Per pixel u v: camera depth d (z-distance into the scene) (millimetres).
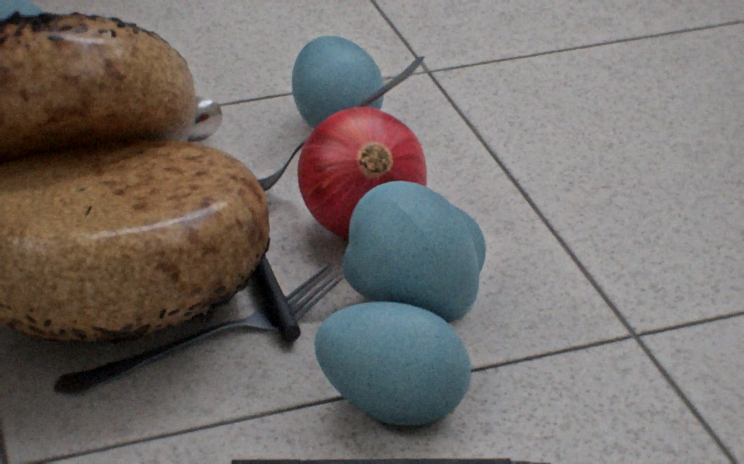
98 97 834
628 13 1177
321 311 856
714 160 988
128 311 772
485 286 874
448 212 776
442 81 1087
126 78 843
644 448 755
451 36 1148
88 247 762
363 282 831
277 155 1002
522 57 1120
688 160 989
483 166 987
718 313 848
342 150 875
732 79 1083
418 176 889
